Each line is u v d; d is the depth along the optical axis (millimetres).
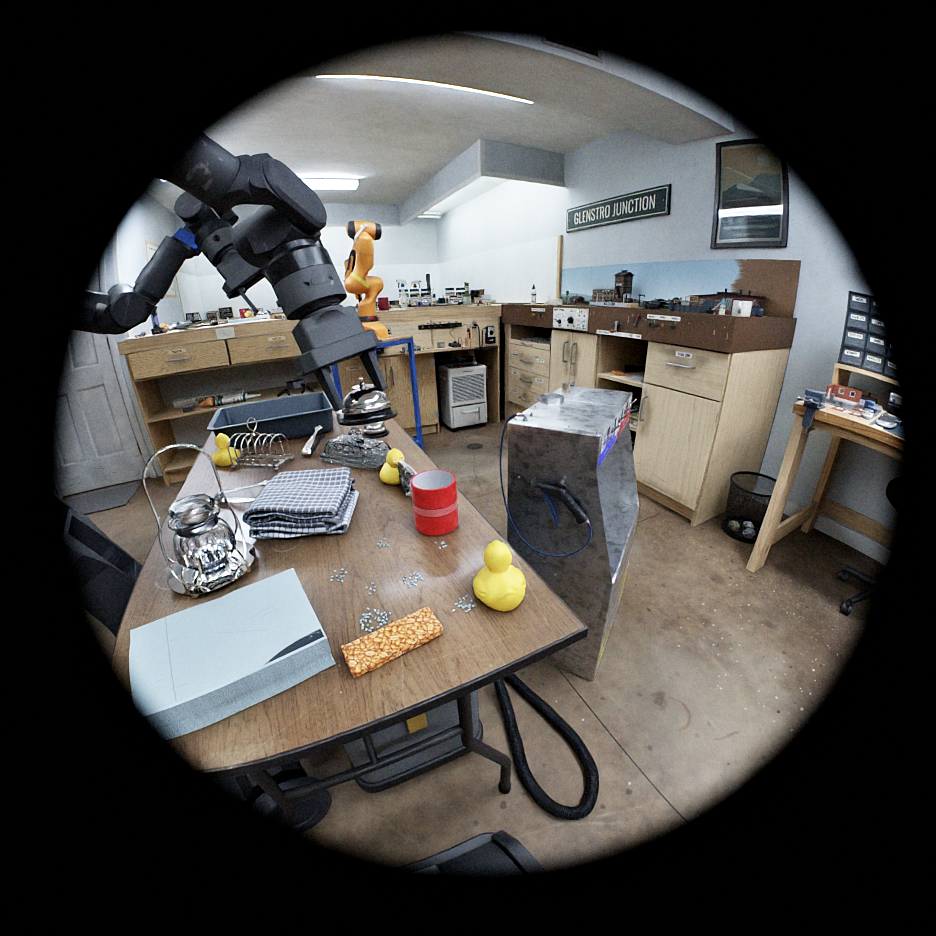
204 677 340
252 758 308
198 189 338
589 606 1023
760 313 1616
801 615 1276
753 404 1740
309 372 493
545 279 3423
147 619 461
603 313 2105
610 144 2414
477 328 3076
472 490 2305
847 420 1079
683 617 1339
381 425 1118
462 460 2728
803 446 1312
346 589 533
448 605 503
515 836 738
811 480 1774
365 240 2098
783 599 1365
